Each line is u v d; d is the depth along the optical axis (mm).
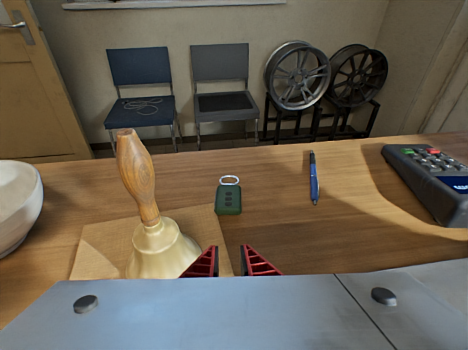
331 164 417
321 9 1783
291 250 288
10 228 249
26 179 323
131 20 1688
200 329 61
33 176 313
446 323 62
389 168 406
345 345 55
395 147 406
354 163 418
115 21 1681
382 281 79
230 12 1728
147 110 1724
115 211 341
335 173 398
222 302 71
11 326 63
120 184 385
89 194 368
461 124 1539
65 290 77
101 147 2234
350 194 360
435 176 323
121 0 1715
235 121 2247
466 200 279
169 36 1774
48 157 1746
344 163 419
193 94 2052
